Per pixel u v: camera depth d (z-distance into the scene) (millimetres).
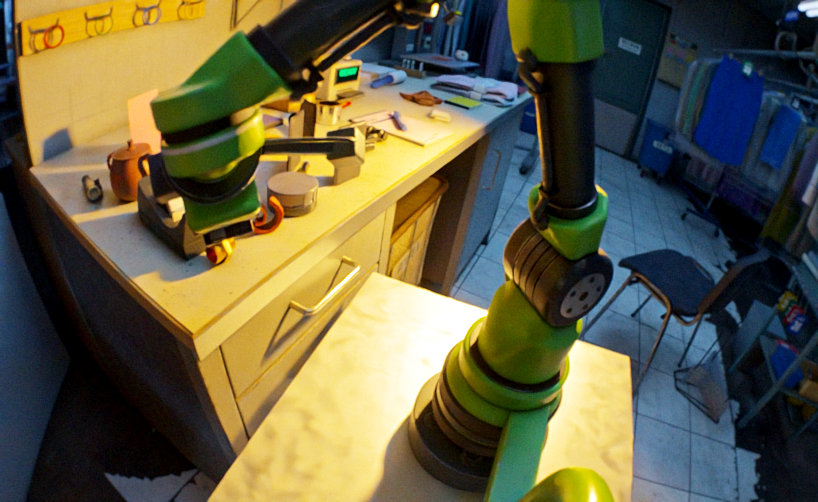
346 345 586
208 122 149
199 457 766
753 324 1642
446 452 417
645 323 1930
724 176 2518
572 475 161
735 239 3382
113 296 498
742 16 2929
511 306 355
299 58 156
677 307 1262
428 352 602
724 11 3040
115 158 472
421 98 1183
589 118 225
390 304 676
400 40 1713
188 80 145
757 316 1620
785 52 1144
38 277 1383
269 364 571
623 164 4445
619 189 3611
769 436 1270
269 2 1056
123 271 397
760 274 2808
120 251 424
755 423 1350
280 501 368
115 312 535
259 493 370
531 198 302
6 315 723
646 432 1330
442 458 409
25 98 486
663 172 3997
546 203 271
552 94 216
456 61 1745
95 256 435
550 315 305
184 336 362
